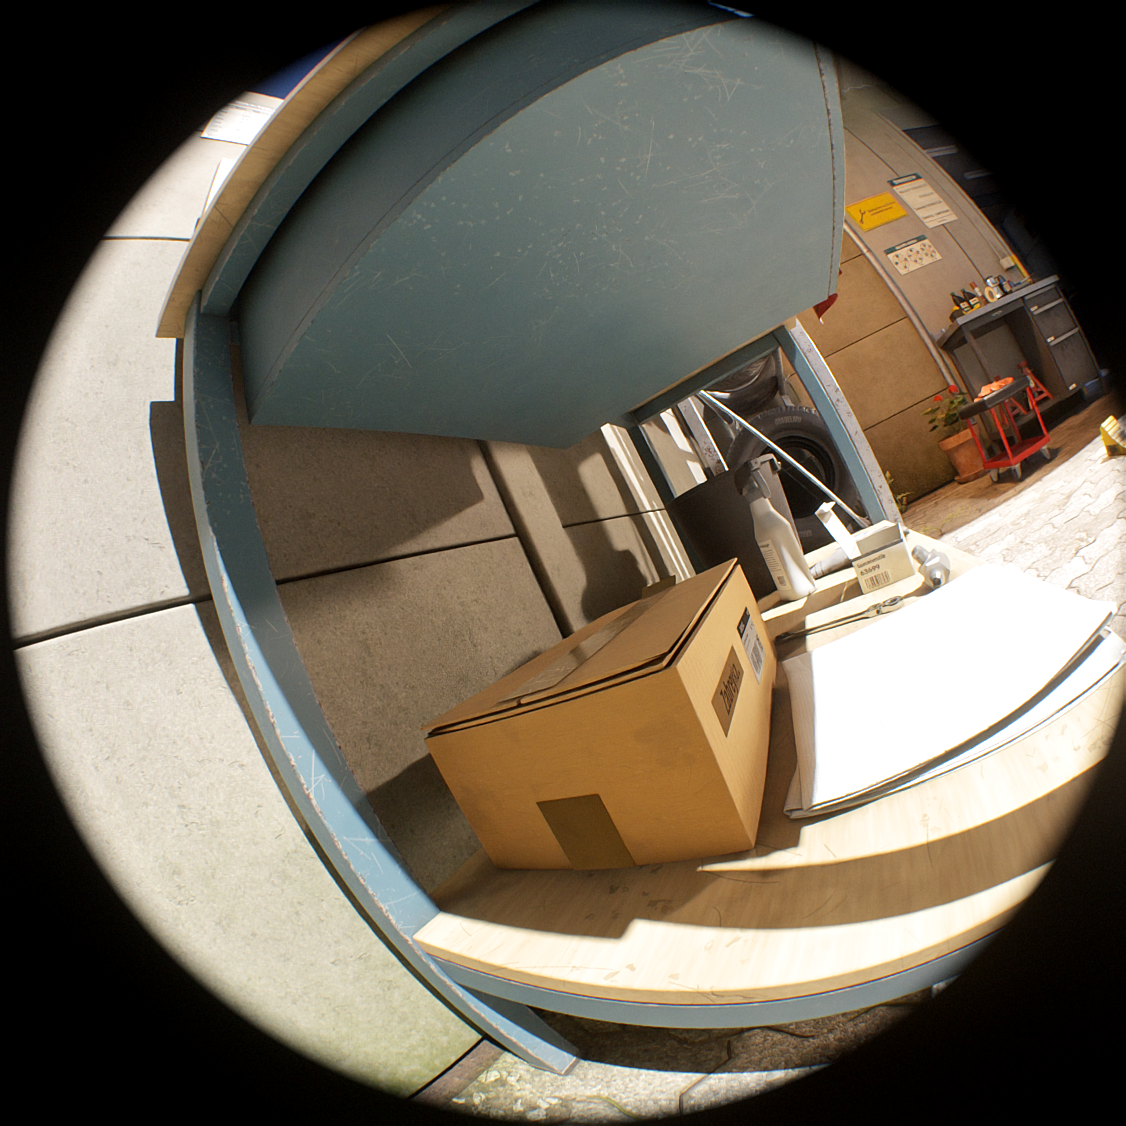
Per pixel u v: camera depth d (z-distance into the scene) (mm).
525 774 260
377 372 315
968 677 201
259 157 166
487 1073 201
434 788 418
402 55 122
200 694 267
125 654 217
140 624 238
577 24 110
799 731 273
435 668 493
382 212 188
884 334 2227
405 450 597
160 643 250
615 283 336
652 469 1211
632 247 293
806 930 122
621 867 238
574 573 801
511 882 263
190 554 301
